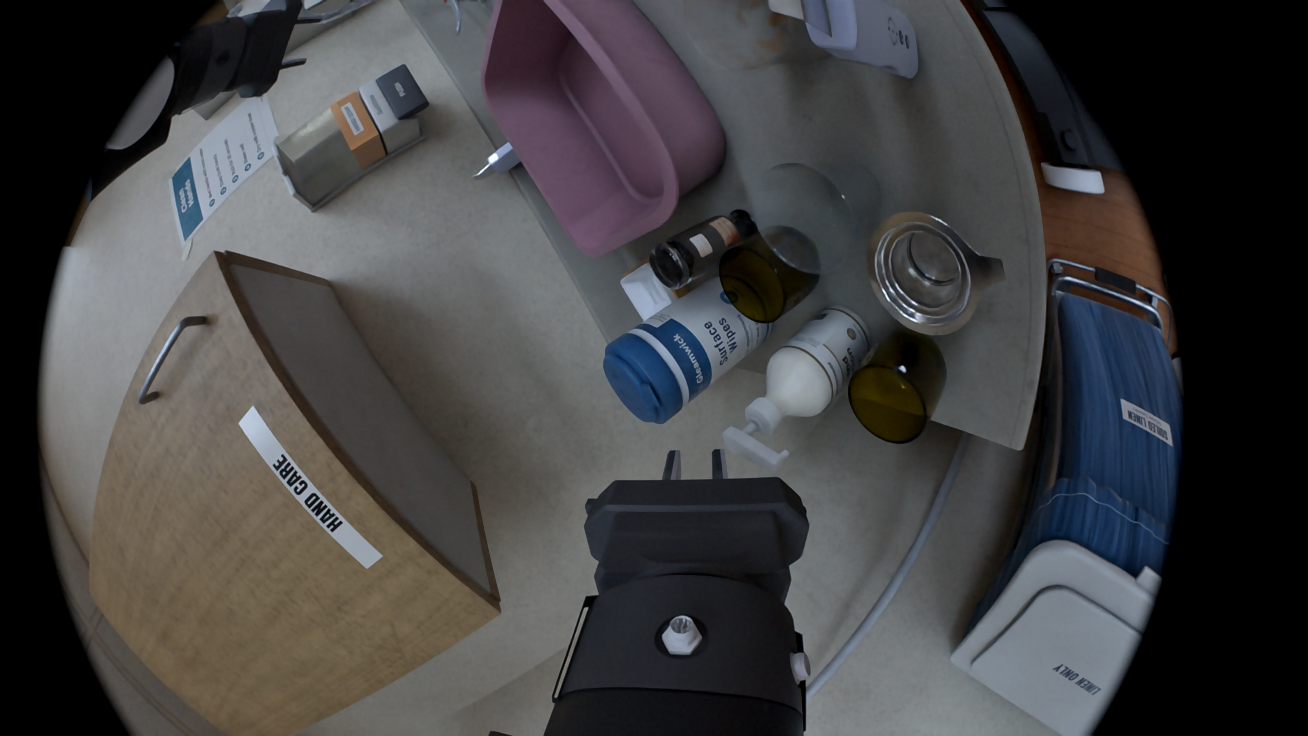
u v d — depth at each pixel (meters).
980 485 0.532
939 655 0.358
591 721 0.071
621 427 0.725
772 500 0.156
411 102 0.313
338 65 0.271
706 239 0.298
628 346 0.355
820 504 0.811
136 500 0.111
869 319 0.273
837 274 0.276
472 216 0.498
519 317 0.582
